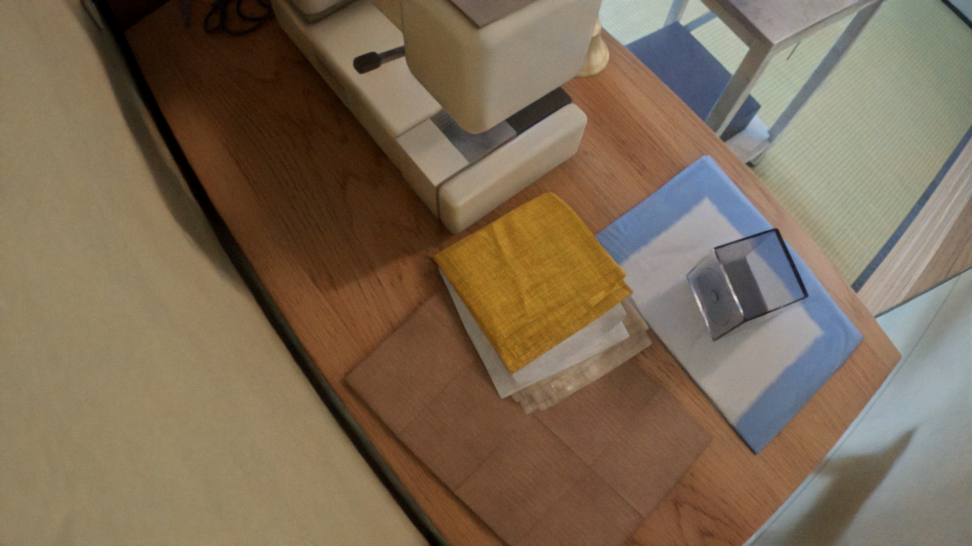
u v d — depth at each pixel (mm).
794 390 571
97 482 95
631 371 570
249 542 151
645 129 666
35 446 80
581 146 653
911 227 1481
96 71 387
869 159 1545
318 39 591
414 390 554
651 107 677
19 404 82
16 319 98
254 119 647
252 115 648
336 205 615
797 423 564
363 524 322
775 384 572
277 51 680
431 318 578
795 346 587
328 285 587
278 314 731
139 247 248
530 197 629
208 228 579
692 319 592
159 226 326
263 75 668
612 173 644
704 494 538
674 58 1292
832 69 1080
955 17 1849
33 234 129
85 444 99
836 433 561
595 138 657
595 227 622
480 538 517
